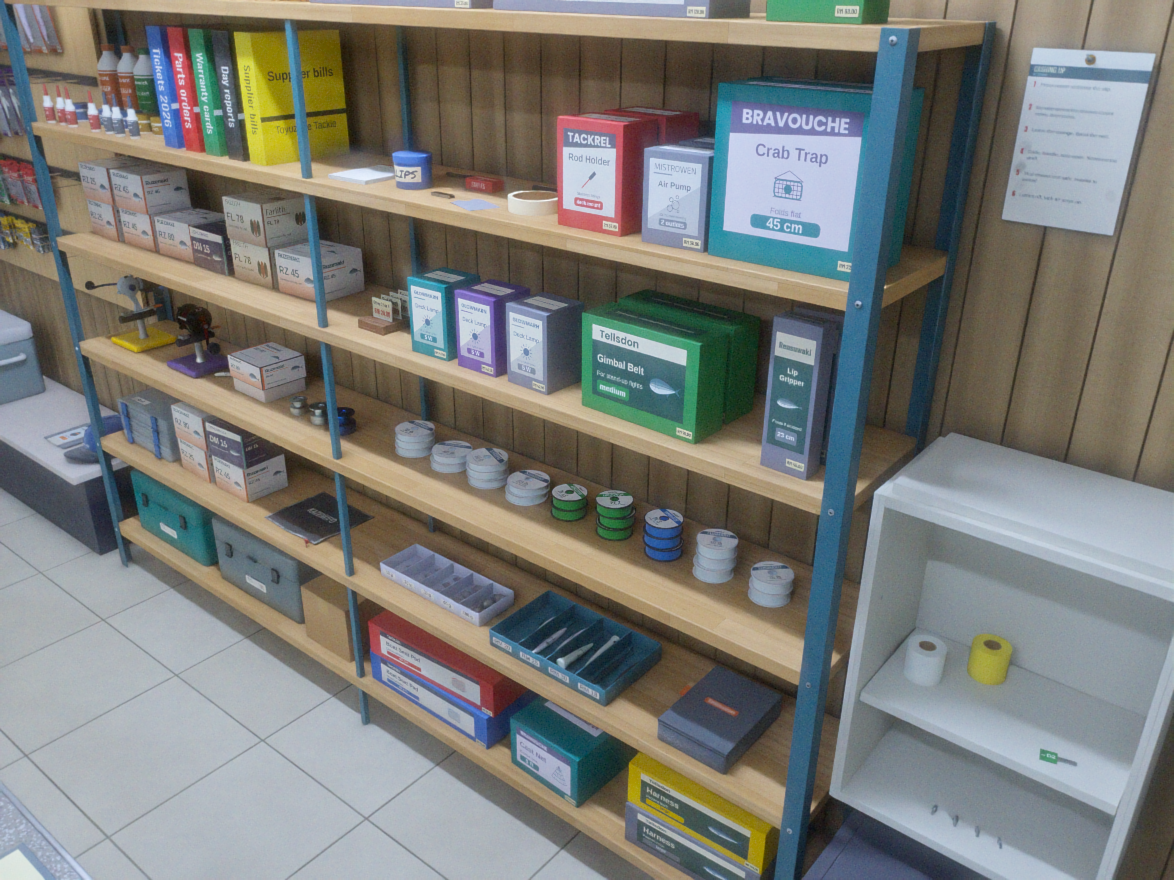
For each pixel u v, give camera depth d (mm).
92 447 3219
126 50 2618
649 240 1514
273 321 2187
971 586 1648
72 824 2235
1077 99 1315
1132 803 1331
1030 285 1440
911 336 1580
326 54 2118
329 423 2186
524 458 2235
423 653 2296
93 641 2844
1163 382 1370
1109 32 1277
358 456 2235
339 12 1733
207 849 2176
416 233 2216
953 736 1496
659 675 2030
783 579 1709
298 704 2609
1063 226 1376
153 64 2223
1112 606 1509
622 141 1489
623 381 1644
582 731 2123
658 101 1734
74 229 3282
